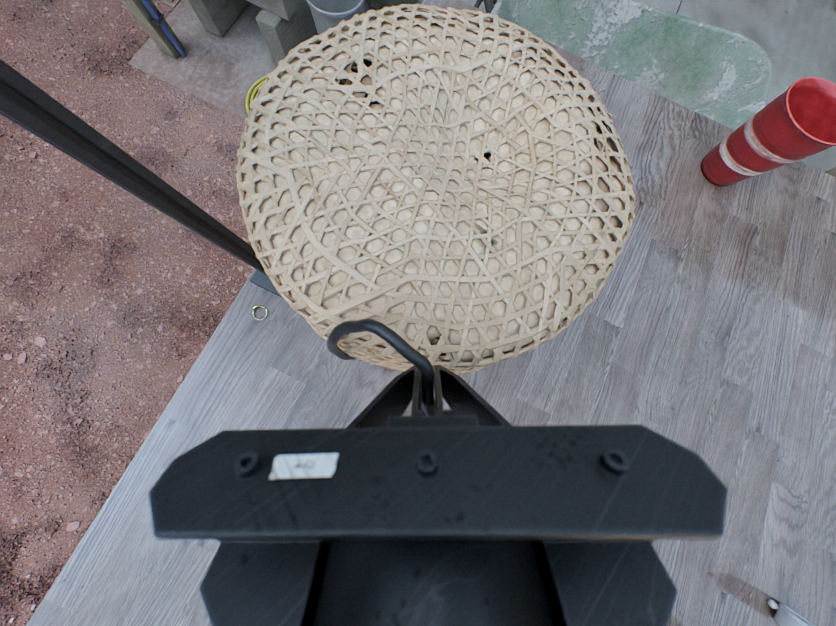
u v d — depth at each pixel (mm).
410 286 155
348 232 157
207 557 387
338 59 178
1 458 1084
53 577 1033
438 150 180
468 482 55
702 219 539
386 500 53
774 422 479
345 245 154
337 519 51
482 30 191
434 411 137
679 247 524
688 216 538
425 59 179
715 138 574
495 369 460
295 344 444
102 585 373
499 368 461
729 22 1756
